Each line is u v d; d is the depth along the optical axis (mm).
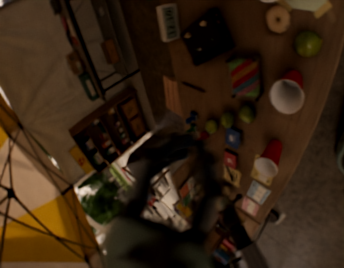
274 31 309
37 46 1788
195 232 119
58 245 1674
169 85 1260
